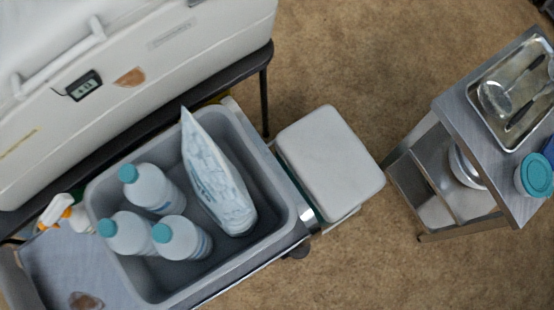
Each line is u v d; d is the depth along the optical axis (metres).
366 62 1.815
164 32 0.692
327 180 1.308
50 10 0.512
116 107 0.819
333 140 1.347
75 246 0.886
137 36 0.649
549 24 1.950
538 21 1.950
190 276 0.870
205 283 0.737
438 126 1.247
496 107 0.905
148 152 0.821
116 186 0.848
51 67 0.521
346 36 1.856
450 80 1.798
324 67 1.804
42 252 0.878
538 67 0.952
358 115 1.738
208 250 0.837
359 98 1.761
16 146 0.661
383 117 1.737
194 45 0.801
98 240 0.892
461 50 1.852
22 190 0.827
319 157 1.330
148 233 0.715
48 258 0.874
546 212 1.607
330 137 1.350
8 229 0.891
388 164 1.438
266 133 1.661
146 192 0.865
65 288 0.854
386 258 1.563
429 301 1.506
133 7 0.591
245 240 0.895
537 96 0.914
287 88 1.772
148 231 0.717
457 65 1.825
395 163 1.501
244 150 0.856
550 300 1.476
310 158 1.329
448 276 1.535
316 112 1.375
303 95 1.763
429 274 1.540
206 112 0.836
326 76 1.791
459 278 1.531
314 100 1.756
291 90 1.769
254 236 0.898
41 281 0.856
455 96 0.919
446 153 1.221
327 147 1.340
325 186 1.302
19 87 0.509
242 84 1.777
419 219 1.455
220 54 0.913
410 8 1.920
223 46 0.884
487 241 1.575
